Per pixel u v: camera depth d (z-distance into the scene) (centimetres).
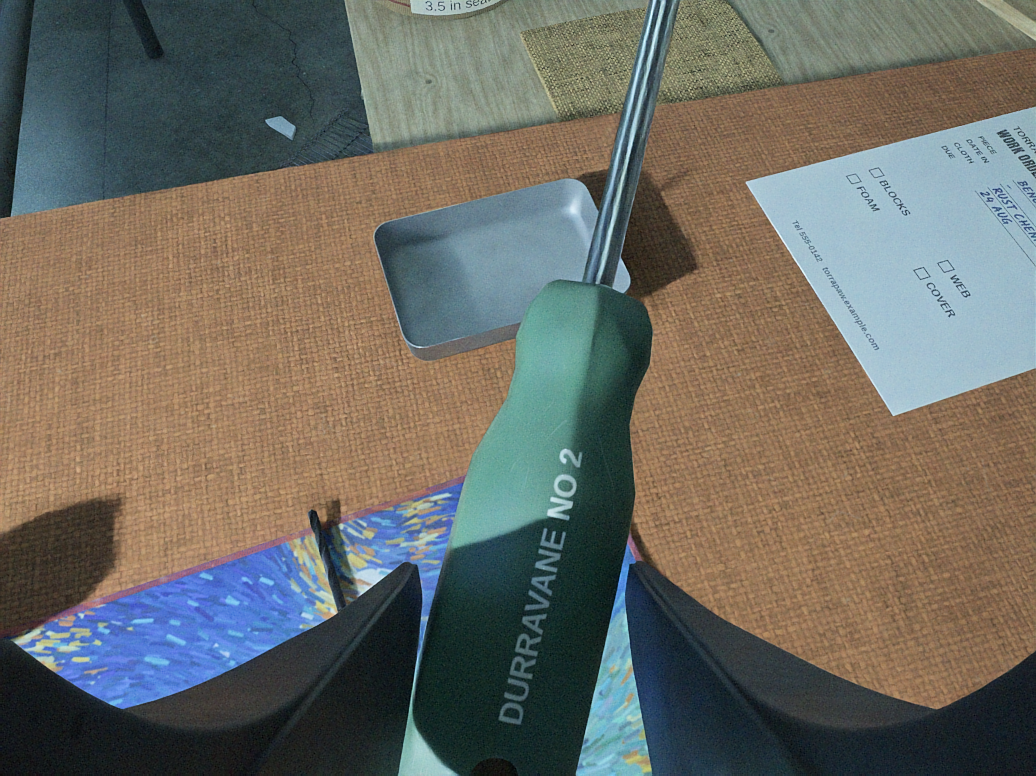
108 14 206.9
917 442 50.9
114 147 183.9
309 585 46.2
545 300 14.4
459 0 90.6
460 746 13.1
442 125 84.9
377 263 57.7
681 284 56.8
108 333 54.8
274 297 56.2
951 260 57.8
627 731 42.4
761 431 51.3
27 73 196.2
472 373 53.3
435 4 90.7
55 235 59.0
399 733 12.7
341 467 50.1
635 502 49.0
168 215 59.8
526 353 14.4
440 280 56.8
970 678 44.0
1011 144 63.4
